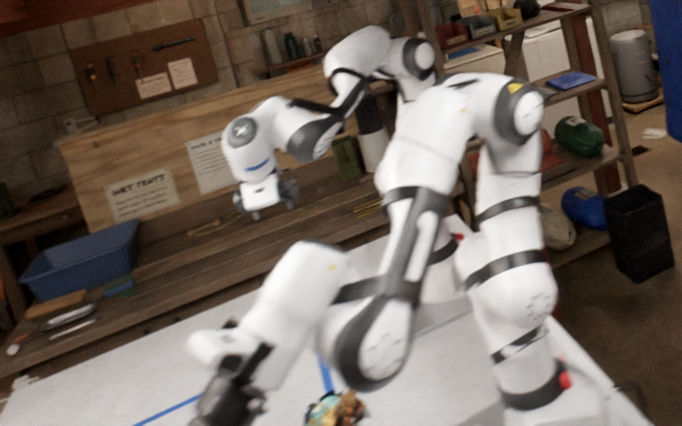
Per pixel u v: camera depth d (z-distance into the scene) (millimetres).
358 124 3111
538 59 4952
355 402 1431
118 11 4555
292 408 1467
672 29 2230
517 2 3365
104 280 2543
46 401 1713
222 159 2980
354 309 830
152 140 2865
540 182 3212
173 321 2365
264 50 4954
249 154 1311
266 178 1391
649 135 4926
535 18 3222
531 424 1135
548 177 3250
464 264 1188
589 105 3799
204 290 2347
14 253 4368
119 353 1865
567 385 1155
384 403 1416
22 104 4354
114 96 4566
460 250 1227
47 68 4401
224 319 1918
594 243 3297
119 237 2780
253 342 794
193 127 2928
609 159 3298
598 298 3088
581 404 1165
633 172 3352
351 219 2626
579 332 2878
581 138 3341
